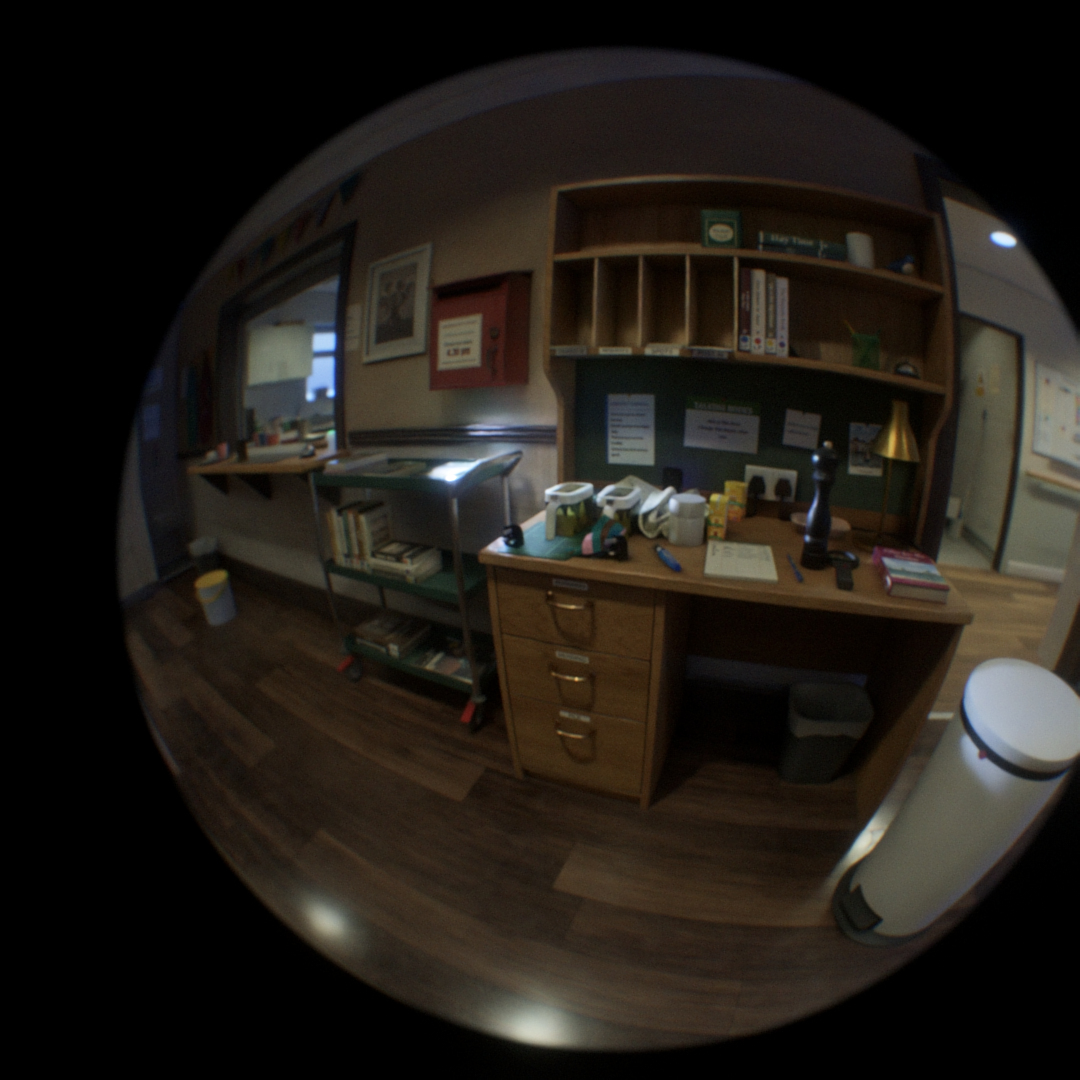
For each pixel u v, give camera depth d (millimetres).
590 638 1044
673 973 674
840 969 594
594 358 1323
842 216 940
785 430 1240
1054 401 2248
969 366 3456
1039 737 447
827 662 1390
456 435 1556
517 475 1564
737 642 1457
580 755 1189
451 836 1048
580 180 1145
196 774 899
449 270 1371
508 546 1053
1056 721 461
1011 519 2740
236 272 1667
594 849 1062
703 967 685
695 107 931
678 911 860
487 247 1308
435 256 1363
